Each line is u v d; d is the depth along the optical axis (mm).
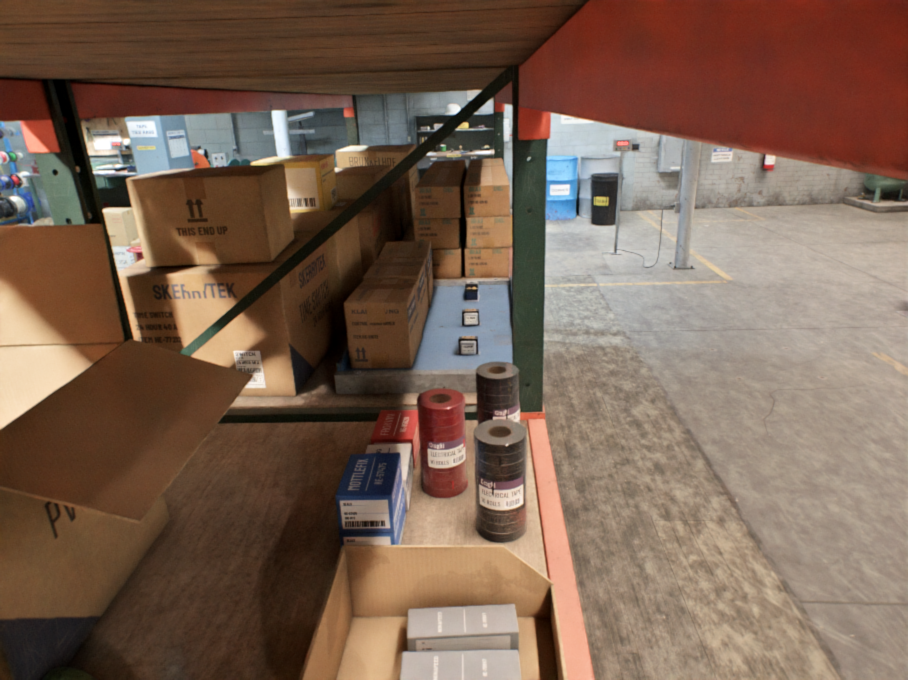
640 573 2416
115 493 729
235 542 1115
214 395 978
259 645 902
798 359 4268
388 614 932
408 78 1690
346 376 1646
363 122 9635
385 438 1298
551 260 6916
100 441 800
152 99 1691
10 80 1199
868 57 113
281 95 2747
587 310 5398
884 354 4298
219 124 9740
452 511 1174
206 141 9840
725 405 3679
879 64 110
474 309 2014
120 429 834
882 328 4753
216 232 1601
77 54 731
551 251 7220
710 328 4881
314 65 1020
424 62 1033
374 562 899
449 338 1918
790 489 2893
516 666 792
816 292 5638
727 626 2171
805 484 2926
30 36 553
